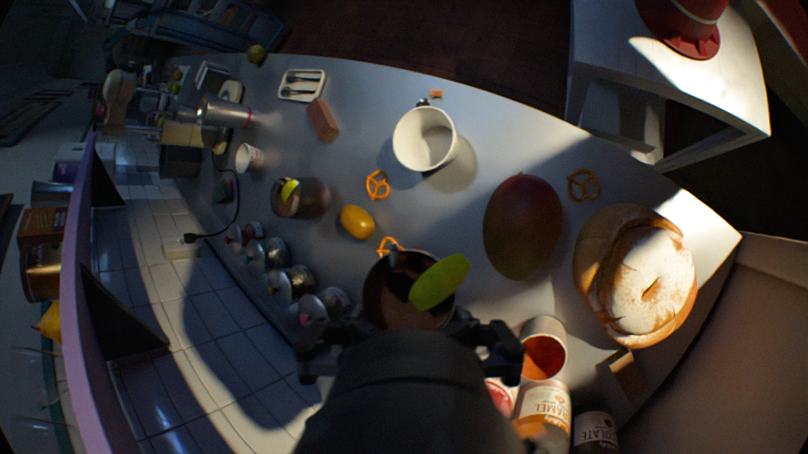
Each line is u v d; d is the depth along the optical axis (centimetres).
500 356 15.4
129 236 56.1
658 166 77.7
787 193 40.9
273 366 49.7
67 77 222.6
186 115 77.9
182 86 115.2
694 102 28.2
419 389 7.1
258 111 72.8
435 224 48.6
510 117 41.2
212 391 36.4
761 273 15.5
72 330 10.6
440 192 47.8
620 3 30.2
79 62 236.6
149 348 33.2
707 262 25.9
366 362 9.8
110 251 46.4
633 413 31.3
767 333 10.6
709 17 15.1
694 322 26.8
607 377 34.7
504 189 35.2
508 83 121.9
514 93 121.1
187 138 71.0
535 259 33.4
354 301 58.1
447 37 134.1
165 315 44.2
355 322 18.2
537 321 38.1
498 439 5.3
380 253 53.6
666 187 29.7
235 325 54.4
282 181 50.8
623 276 26.6
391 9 149.2
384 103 52.0
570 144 37.1
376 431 5.2
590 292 32.2
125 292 40.9
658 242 24.2
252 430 33.9
